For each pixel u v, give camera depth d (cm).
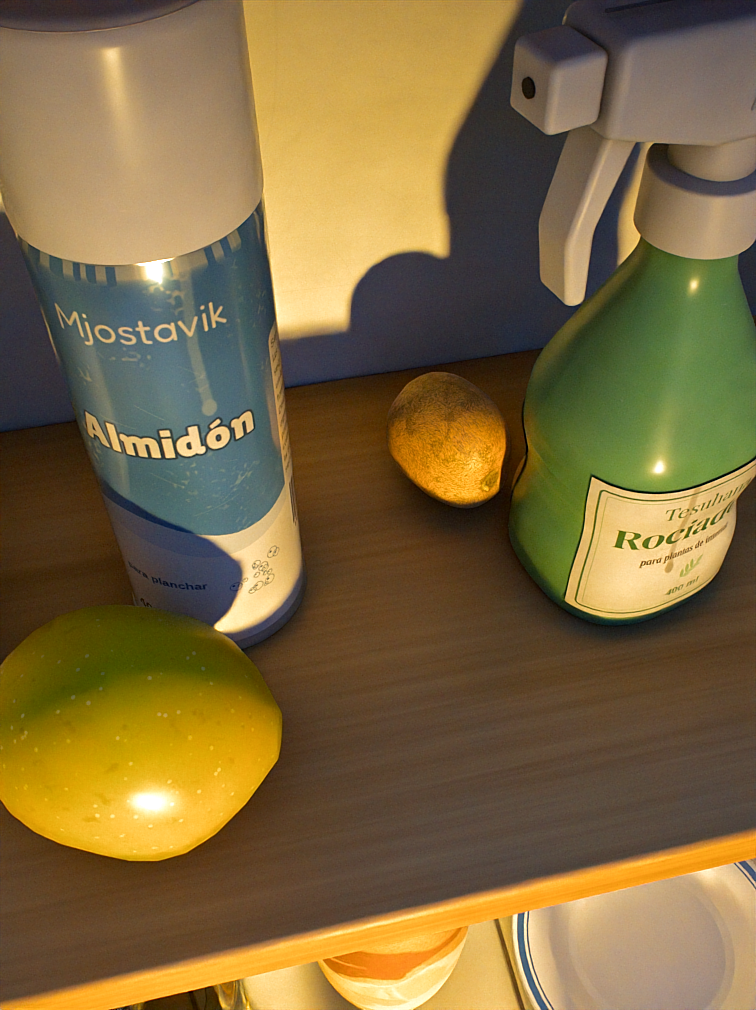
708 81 21.8
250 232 24.0
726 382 28.2
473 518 38.2
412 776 31.4
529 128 36.8
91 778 25.1
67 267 22.9
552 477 32.0
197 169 21.5
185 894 29.0
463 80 34.9
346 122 35.1
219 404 26.3
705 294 26.8
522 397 42.5
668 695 33.2
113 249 22.1
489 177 38.0
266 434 28.6
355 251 39.1
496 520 38.1
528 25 33.9
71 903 28.9
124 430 26.6
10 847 30.0
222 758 26.4
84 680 25.7
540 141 37.3
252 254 24.4
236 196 22.8
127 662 26.1
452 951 61.5
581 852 29.8
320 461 40.2
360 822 30.4
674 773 31.4
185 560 30.6
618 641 34.6
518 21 33.8
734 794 30.9
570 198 23.7
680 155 24.7
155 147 20.6
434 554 37.1
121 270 22.7
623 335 28.0
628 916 73.9
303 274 39.4
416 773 31.4
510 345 44.6
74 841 26.5
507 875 29.3
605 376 28.6
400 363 44.0
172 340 24.3
